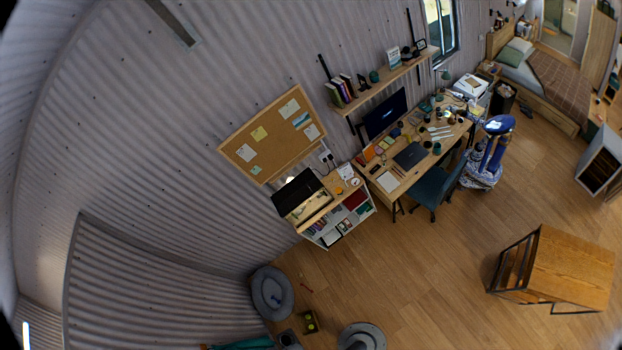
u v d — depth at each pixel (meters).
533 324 1.033
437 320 1.636
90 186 0.962
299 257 2.675
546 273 0.762
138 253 1.400
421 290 1.895
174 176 1.367
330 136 1.967
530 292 0.820
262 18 1.062
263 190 1.933
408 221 2.382
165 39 0.839
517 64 2.089
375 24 1.425
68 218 0.894
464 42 2.092
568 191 1.470
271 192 2.017
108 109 0.829
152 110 1.024
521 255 1.247
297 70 1.400
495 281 1.520
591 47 1.084
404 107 1.961
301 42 1.290
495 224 1.876
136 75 0.842
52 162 0.649
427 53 1.611
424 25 1.636
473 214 2.066
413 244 2.212
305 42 1.292
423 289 1.892
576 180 1.436
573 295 0.526
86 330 0.460
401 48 1.707
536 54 2.066
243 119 1.426
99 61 0.645
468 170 1.912
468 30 1.964
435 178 2.043
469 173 1.921
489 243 1.809
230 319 1.857
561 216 1.417
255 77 1.292
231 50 1.089
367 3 1.273
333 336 1.949
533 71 1.991
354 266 2.348
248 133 1.484
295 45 1.273
